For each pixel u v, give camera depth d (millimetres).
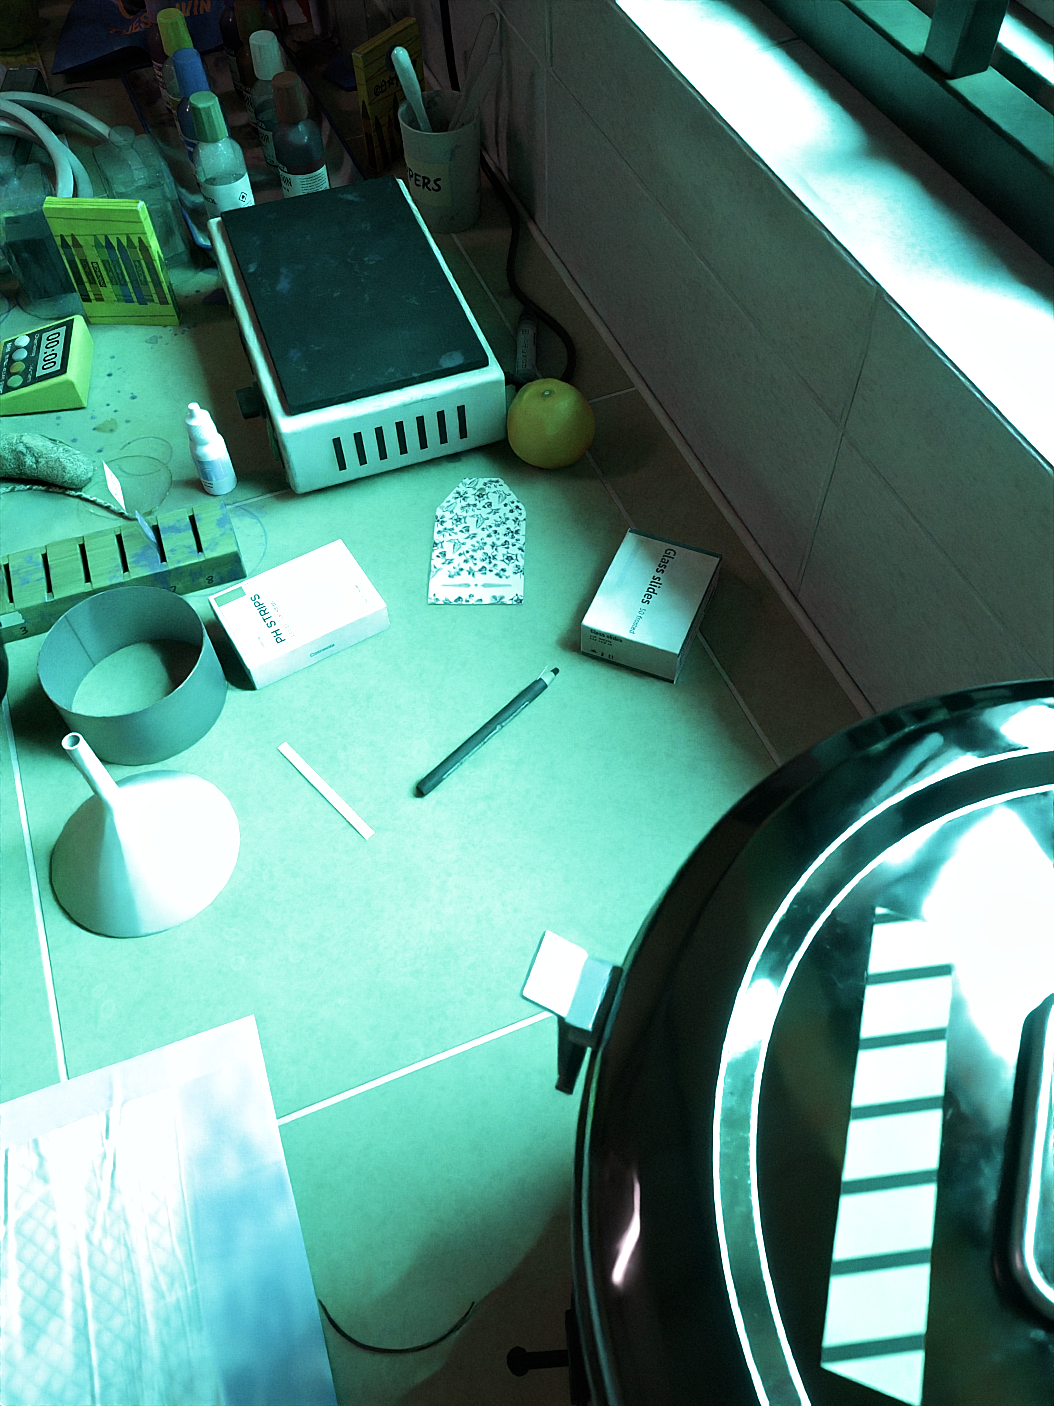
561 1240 494
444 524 735
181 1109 528
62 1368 469
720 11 661
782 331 605
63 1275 489
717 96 609
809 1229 237
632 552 679
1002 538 487
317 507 749
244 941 577
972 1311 228
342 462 732
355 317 744
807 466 626
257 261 781
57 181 927
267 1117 522
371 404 708
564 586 705
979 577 511
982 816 290
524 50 826
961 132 538
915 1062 255
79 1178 510
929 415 507
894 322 510
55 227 798
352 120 1020
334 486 760
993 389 472
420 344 727
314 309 750
